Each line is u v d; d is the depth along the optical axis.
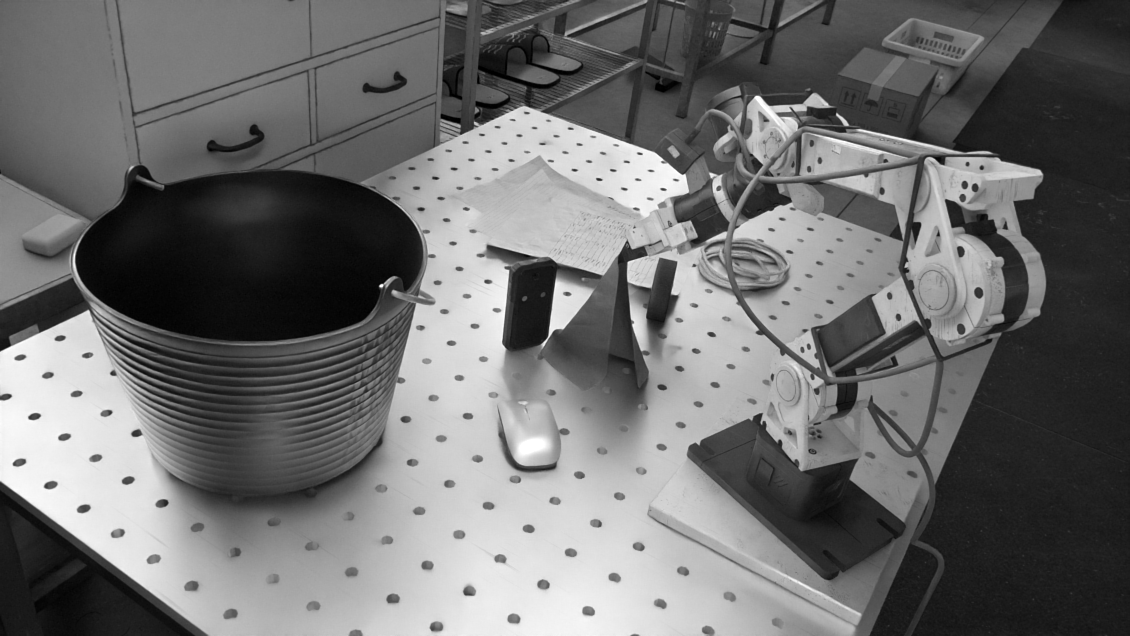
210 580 0.870
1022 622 2.064
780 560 0.945
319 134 1.938
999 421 2.655
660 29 5.318
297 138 1.887
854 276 1.474
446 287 1.317
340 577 0.889
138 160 1.580
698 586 0.929
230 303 1.109
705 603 0.913
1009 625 2.053
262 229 1.087
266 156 1.832
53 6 1.491
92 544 0.888
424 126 2.242
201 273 1.075
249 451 0.898
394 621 0.856
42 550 1.687
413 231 1.001
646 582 0.926
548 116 1.862
